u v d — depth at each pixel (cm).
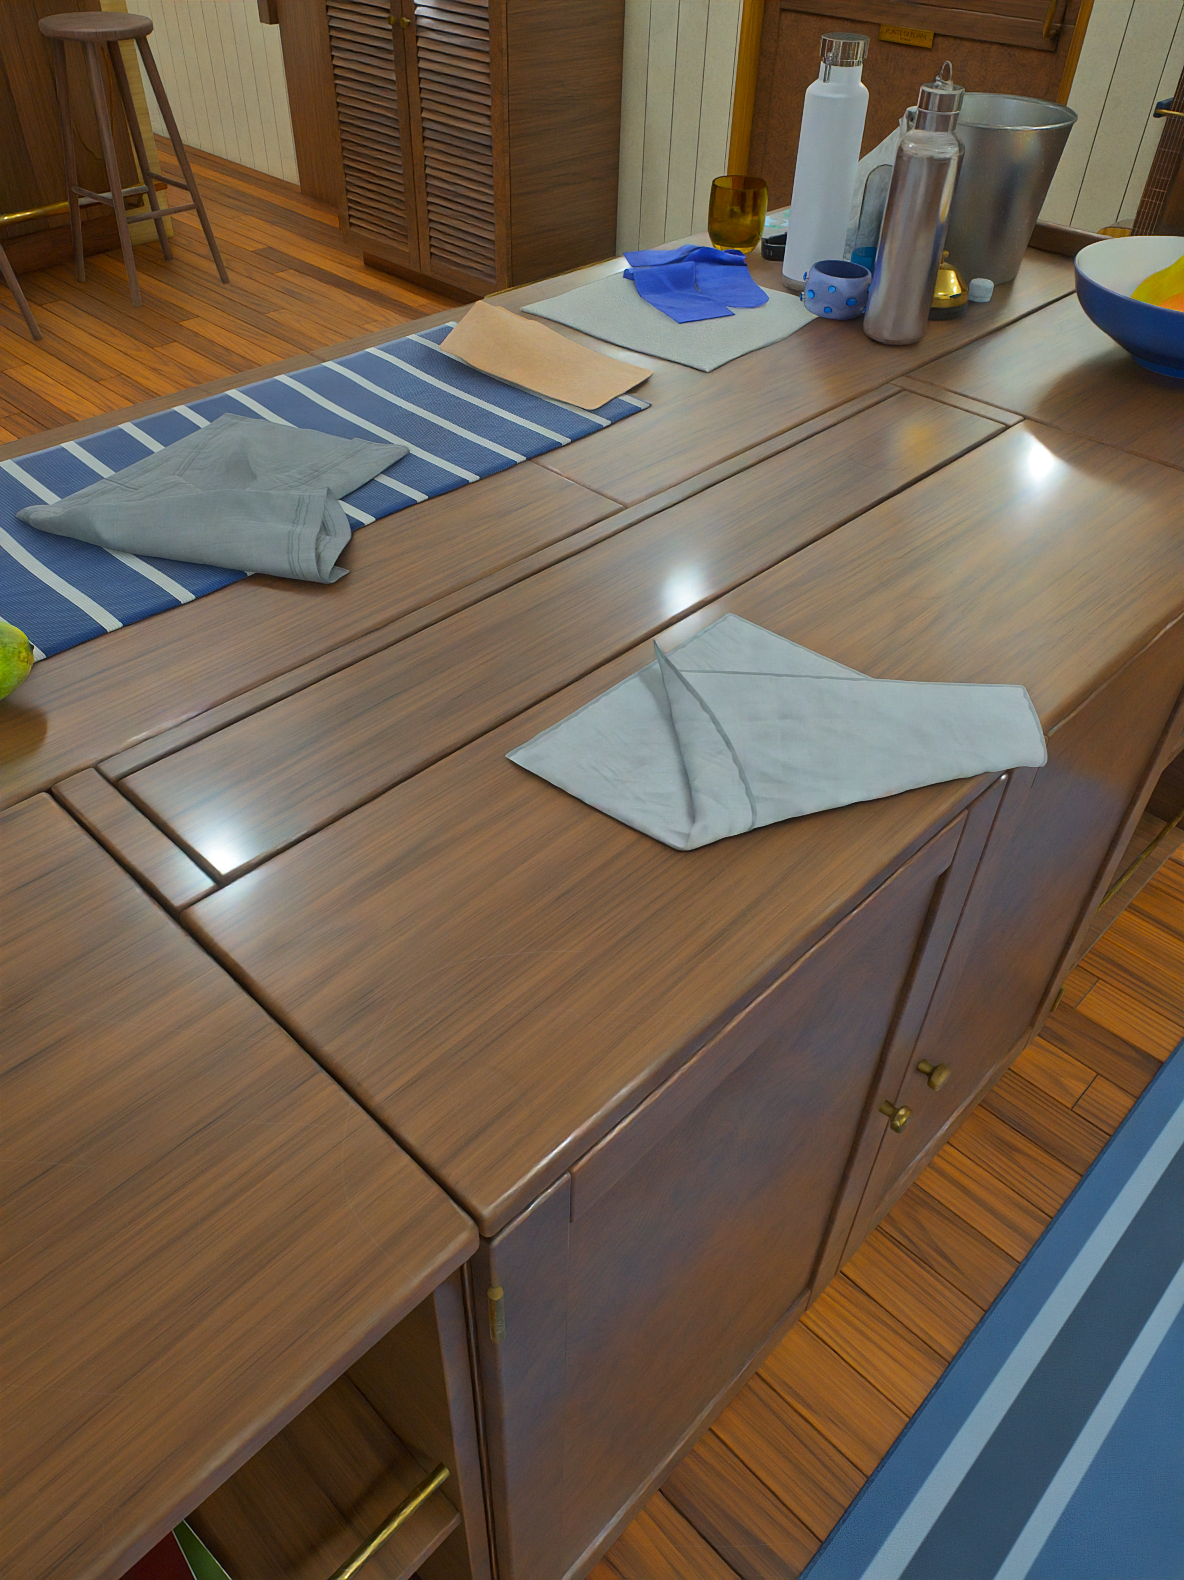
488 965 63.7
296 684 82.8
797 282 148.1
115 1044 59.2
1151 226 262.3
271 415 116.2
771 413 120.3
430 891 67.8
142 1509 43.6
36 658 83.8
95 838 71.6
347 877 68.5
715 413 120.0
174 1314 49.1
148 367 346.4
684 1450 116.1
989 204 144.5
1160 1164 153.6
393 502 103.0
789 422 118.7
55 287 395.5
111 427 113.6
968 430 118.3
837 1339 135.8
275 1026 60.4
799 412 120.7
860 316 142.7
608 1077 58.5
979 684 84.7
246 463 102.8
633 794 74.0
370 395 120.6
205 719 79.5
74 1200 52.8
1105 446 116.2
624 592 93.3
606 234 385.2
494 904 67.2
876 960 82.4
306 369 124.9
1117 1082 163.9
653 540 99.7
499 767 76.5
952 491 108.0
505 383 123.8
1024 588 95.3
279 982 62.5
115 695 81.2
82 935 64.6
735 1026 64.9
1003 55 286.2
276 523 95.5
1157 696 110.0
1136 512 105.8
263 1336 48.5
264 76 480.9
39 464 106.5
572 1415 81.6
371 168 385.7
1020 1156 154.6
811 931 66.6
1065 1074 164.6
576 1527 99.8
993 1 281.7
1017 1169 153.1
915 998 94.1
